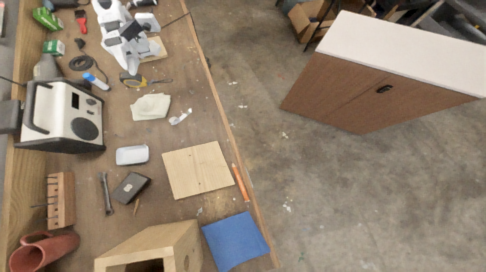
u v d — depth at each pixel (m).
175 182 0.506
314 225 1.296
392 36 0.852
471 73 0.780
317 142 1.507
